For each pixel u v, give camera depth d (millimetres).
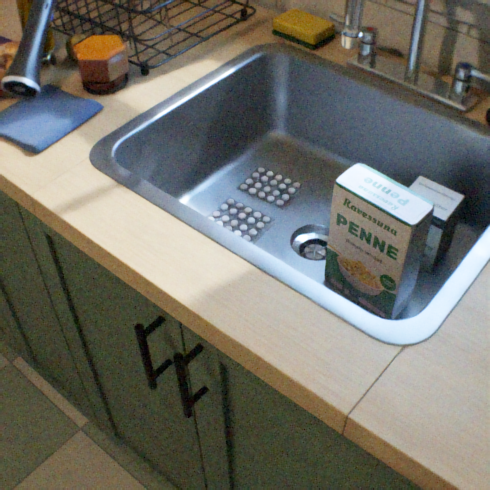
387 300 858
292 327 674
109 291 912
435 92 964
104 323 1008
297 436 769
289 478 867
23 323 1402
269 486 939
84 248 802
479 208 978
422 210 767
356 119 1051
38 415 1611
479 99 973
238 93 1072
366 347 654
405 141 1008
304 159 1141
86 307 1024
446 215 874
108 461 1522
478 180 952
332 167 1122
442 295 696
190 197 1069
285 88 1118
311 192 1079
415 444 575
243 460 946
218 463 1009
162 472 1328
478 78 912
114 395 1220
